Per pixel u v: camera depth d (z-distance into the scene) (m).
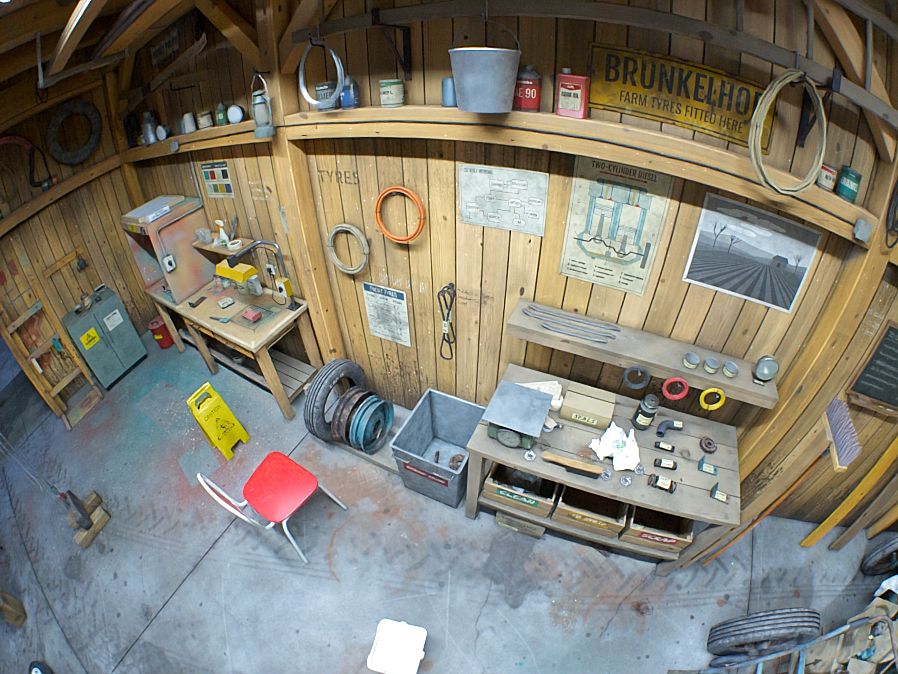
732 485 1.390
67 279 2.688
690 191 1.230
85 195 2.647
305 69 1.640
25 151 1.754
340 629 1.629
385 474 2.519
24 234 2.042
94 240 2.917
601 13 0.871
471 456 1.767
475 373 2.394
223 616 1.574
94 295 2.921
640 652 1.387
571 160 1.401
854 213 0.769
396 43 1.386
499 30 1.191
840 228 0.837
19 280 2.092
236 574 1.826
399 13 1.136
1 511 1.498
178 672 1.167
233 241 2.586
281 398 2.728
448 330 2.165
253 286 2.781
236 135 1.938
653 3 0.869
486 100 1.125
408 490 2.418
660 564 1.771
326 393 2.368
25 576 1.159
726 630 1.085
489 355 2.248
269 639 1.514
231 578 1.797
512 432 1.622
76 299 2.848
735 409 1.636
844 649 0.536
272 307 2.688
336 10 1.365
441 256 1.988
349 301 2.548
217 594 1.686
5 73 0.908
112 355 2.994
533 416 1.649
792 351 1.305
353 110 1.541
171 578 1.694
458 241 1.887
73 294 2.799
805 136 0.821
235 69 1.797
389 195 1.904
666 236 1.384
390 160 1.776
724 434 1.639
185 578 1.723
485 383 2.407
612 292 1.656
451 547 2.082
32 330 2.334
